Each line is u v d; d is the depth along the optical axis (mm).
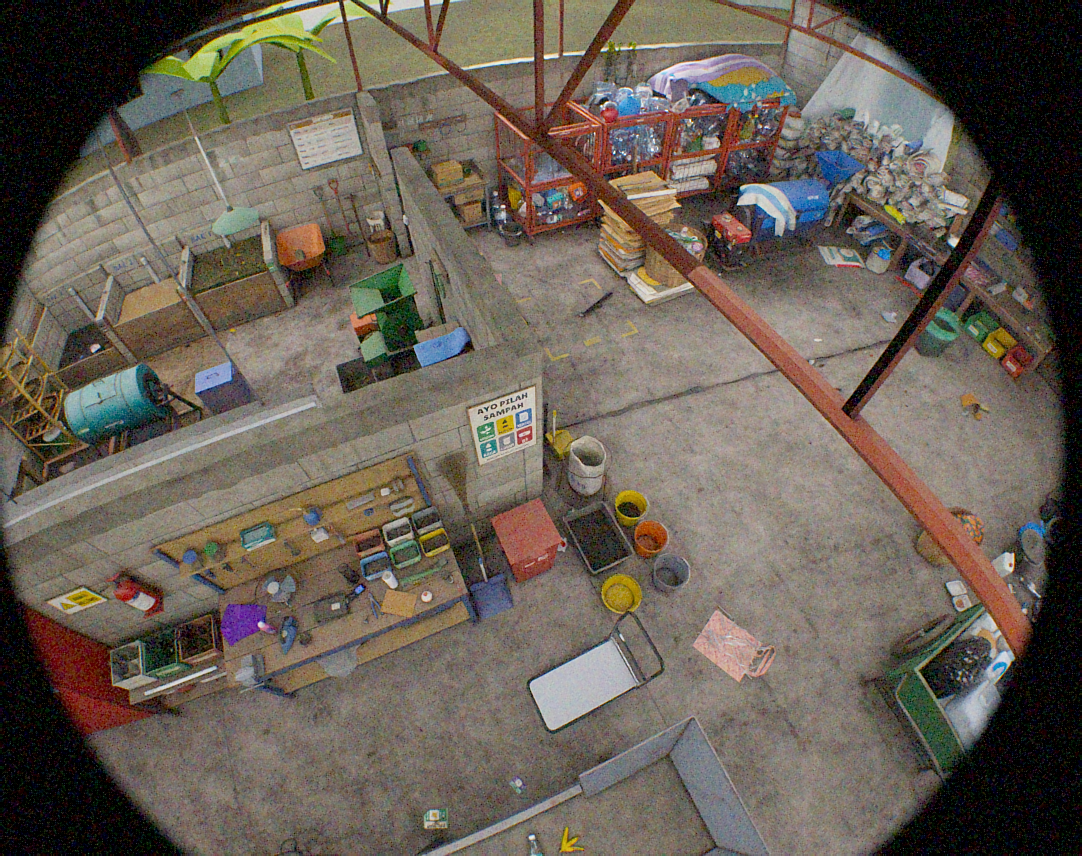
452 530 3738
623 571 3891
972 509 4077
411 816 2918
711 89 5938
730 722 3206
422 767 3098
